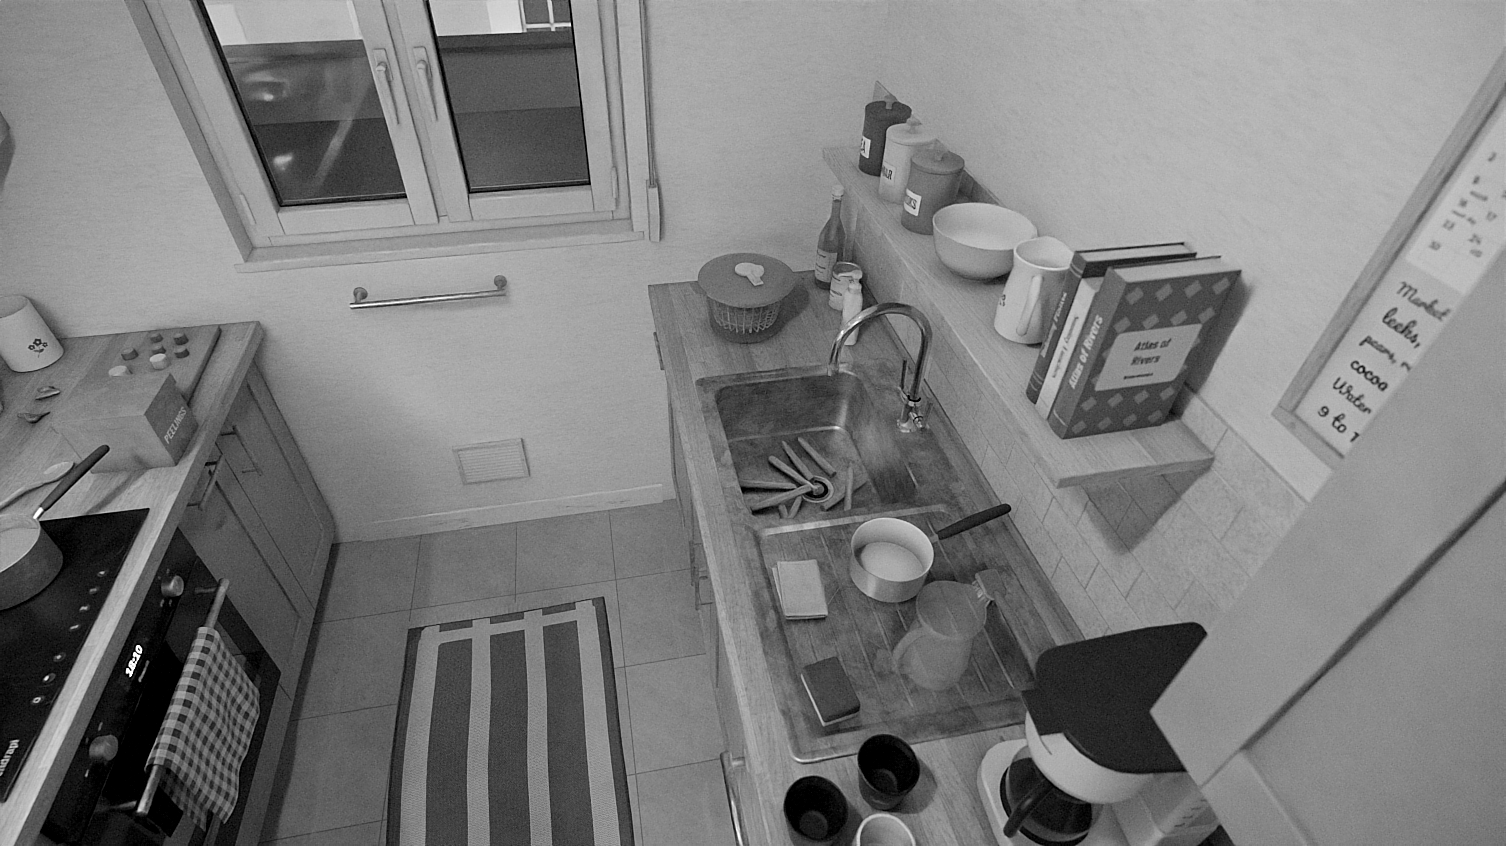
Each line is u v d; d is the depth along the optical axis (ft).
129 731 4.513
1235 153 2.995
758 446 6.427
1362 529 1.517
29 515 4.657
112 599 4.570
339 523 8.542
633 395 8.120
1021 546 4.882
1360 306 2.531
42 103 5.402
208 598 5.522
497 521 8.928
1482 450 1.291
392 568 8.476
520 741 7.007
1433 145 2.298
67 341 6.512
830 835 3.390
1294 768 1.777
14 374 6.170
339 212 6.458
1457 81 2.216
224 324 6.719
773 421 6.455
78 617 4.451
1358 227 2.551
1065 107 3.997
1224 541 3.244
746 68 6.135
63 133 5.548
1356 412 2.606
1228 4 2.946
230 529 6.159
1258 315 2.978
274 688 6.350
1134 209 3.583
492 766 6.835
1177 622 3.582
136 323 6.587
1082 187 3.937
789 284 6.368
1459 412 1.319
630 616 8.036
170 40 5.503
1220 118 3.045
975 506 5.168
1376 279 2.463
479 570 8.465
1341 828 1.673
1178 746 2.120
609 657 7.655
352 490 8.262
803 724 4.014
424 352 7.303
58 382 6.098
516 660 7.625
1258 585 1.785
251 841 5.866
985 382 3.643
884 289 6.725
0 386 6.055
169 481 5.298
